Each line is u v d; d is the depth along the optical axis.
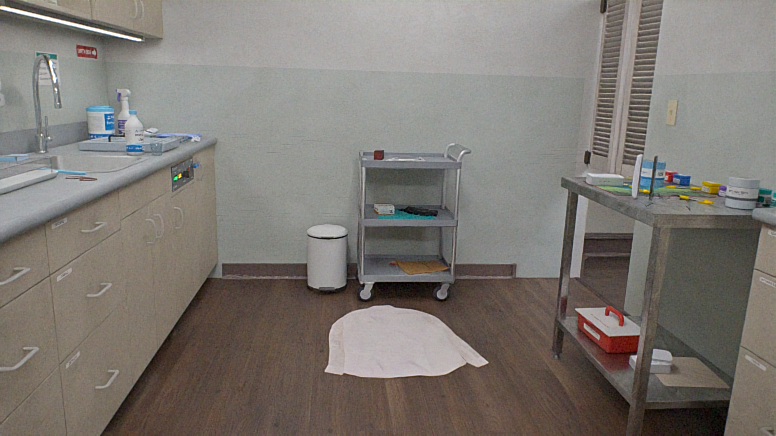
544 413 2.202
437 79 3.469
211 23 3.282
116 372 1.850
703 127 2.384
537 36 3.466
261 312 3.092
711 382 2.074
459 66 3.464
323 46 3.366
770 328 1.662
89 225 1.706
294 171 3.514
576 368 2.572
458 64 3.461
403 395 2.300
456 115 3.528
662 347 2.353
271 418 2.113
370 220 3.156
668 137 2.634
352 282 3.613
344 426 2.077
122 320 1.980
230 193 3.509
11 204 1.442
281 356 2.598
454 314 3.148
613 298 3.473
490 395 2.321
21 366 1.342
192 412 2.136
